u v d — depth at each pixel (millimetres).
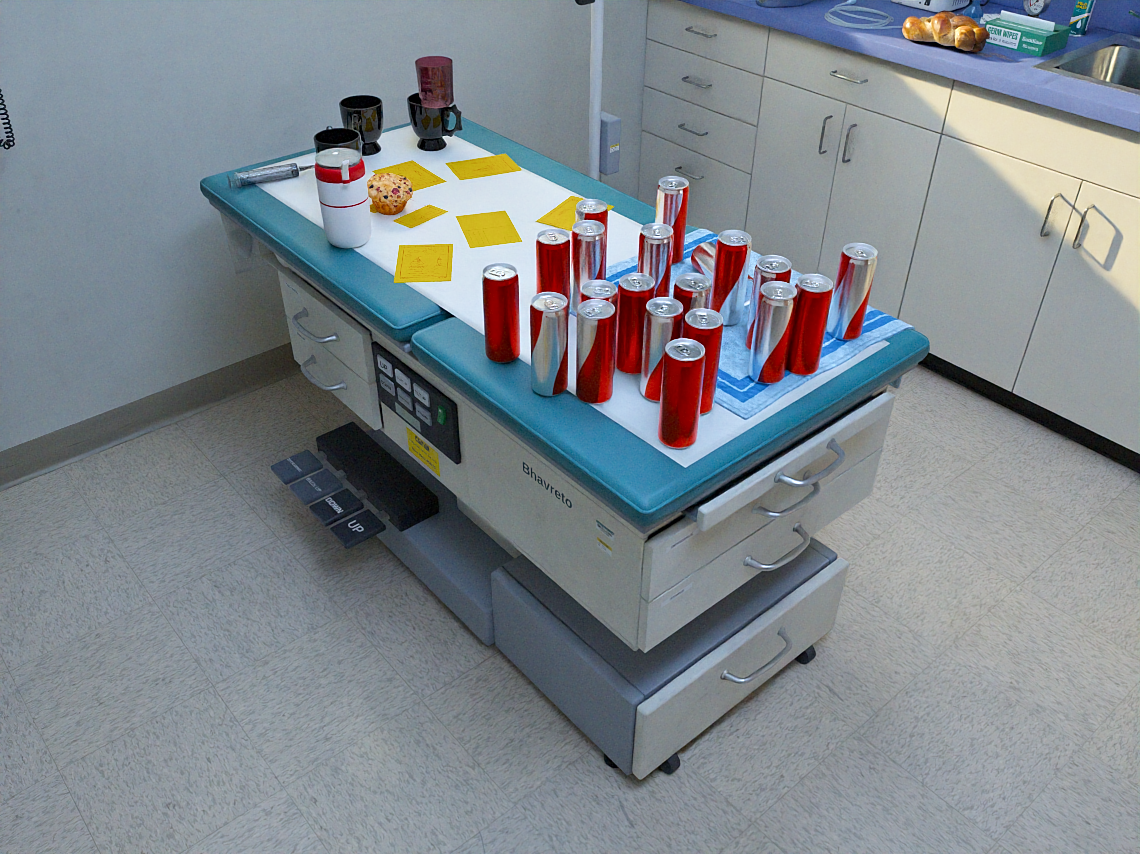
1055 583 2276
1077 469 2605
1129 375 2437
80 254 2372
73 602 2206
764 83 2941
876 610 2206
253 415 2766
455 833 1773
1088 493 2529
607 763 1883
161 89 2317
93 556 2321
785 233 3104
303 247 1934
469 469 1803
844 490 1795
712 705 1858
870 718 1976
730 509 1470
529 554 1750
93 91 2223
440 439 1820
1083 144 2307
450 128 2444
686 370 1349
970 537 2396
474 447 1753
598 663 1773
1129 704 2008
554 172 2233
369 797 1829
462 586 2063
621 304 1518
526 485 1658
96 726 1947
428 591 2241
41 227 2285
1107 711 1994
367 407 2016
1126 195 2279
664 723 1752
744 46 2945
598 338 1445
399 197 2002
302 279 2123
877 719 1975
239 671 2057
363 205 1888
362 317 1832
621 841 1764
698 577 1576
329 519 2177
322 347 2079
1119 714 1989
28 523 2409
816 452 1571
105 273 2433
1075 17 2606
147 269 2498
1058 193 2389
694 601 1606
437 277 1839
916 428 2742
